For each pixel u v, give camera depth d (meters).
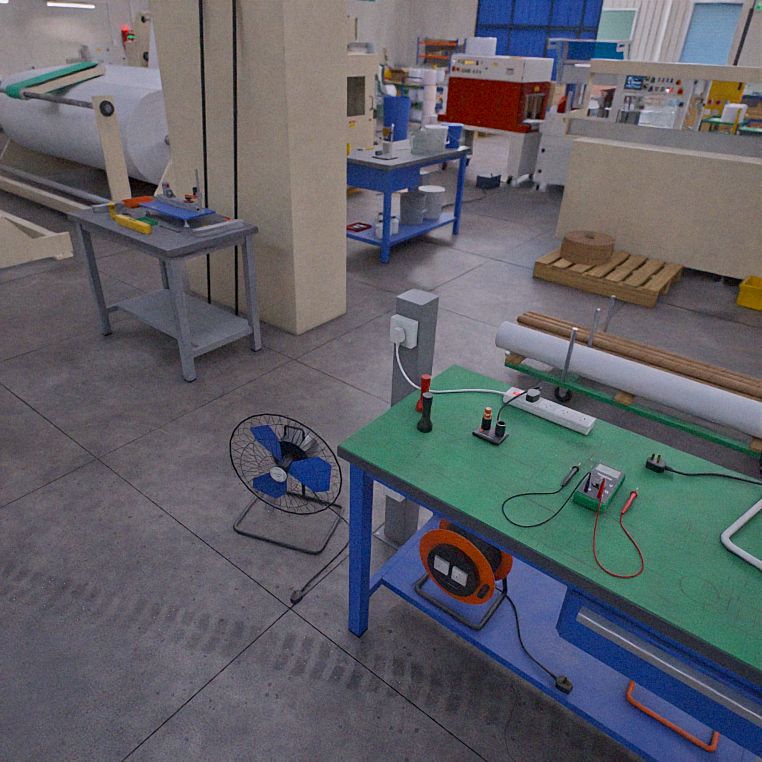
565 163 7.495
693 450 2.919
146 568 2.180
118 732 1.671
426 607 1.857
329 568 2.206
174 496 2.519
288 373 3.454
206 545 2.286
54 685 1.784
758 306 4.492
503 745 1.672
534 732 1.707
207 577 2.153
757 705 1.089
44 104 6.186
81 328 3.882
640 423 3.112
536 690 1.817
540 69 7.634
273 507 2.387
